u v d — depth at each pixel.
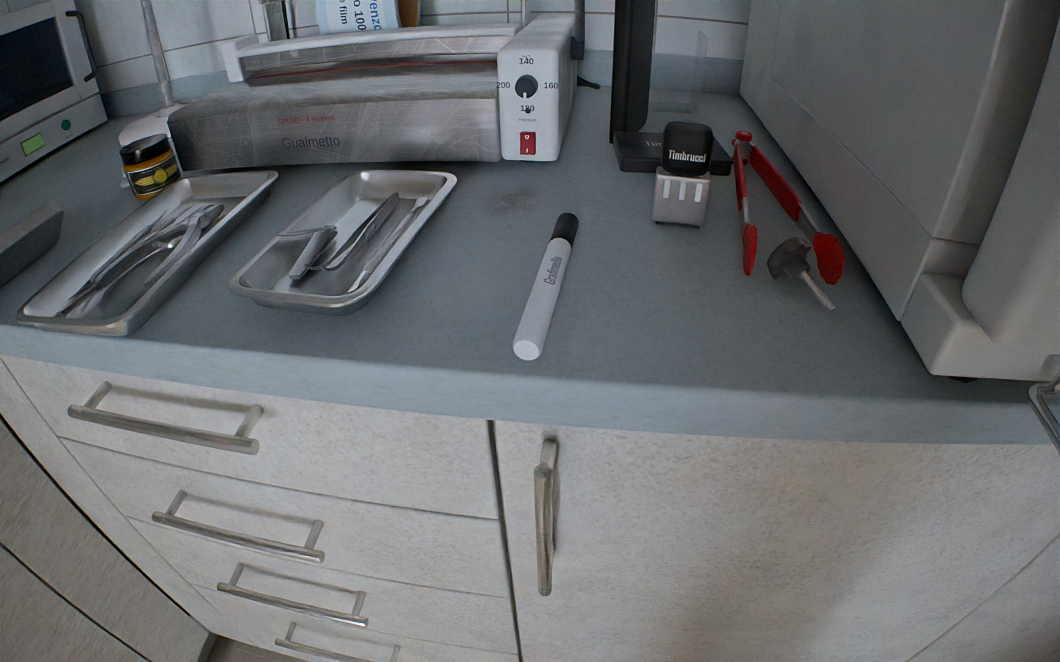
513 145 0.444
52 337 0.294
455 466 0.362
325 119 0.444
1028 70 0.171
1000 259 0.179
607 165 0.467
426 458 0.360
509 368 0.264
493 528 0.409
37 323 0.267
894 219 0.269
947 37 0.204
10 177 0.599
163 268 0.323
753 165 0.453
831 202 0.359
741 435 0.267
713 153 0.455
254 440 0.323
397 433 0.347
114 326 0.272
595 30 0.666
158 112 0.663
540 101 0.417
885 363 0.262
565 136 0.530
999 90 0.181
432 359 0.269
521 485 0.366
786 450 0.315
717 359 0.267
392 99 0.429
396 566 0.481
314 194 0.435
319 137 0.455
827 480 0.330
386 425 0.343
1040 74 0.171
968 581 0.413
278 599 0.521
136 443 0.419
